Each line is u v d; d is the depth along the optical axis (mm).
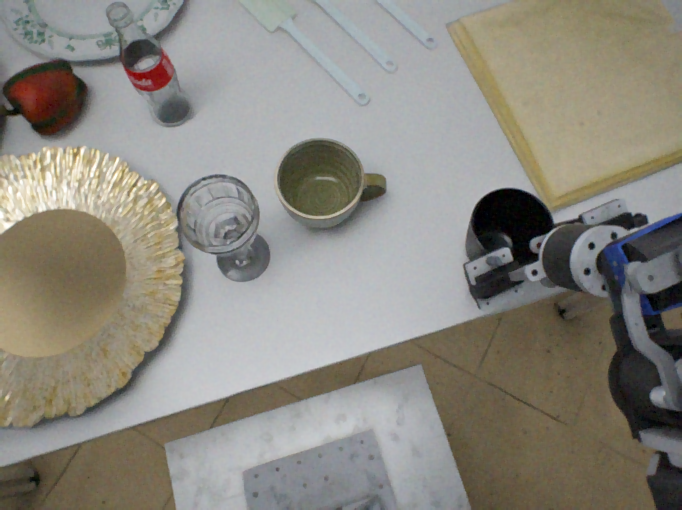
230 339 579
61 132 663
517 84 661
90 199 622
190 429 1299
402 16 707
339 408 860
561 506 1238
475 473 1263
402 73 687
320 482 815
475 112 668
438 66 690
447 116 666
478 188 634
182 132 662
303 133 660
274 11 709
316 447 832
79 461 1278
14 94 595
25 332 577
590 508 1237
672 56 672
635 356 368
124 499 1250
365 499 801
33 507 1246
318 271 603
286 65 693
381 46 701
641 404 356
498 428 1295
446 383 1330
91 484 1261
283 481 816
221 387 562
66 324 580
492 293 460
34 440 547
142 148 655
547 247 438
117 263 602
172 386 563
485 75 672
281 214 625
